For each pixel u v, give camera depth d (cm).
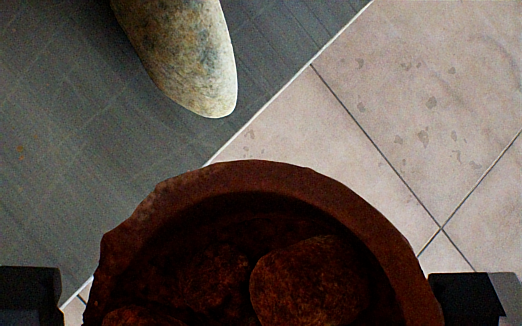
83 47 41.4
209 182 15.8
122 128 41.8
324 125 133.8
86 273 40.4
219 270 16.1
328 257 15.2
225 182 15.8
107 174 41.3
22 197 39.6
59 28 41.1
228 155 127.0
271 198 15.9
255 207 16.4
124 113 41.9
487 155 145.5
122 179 41.5
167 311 16.7
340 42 136.4
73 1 41.5
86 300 116.6
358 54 137.5
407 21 141.9
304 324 14.7
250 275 15.7
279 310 15.1
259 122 129.5
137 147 42.0
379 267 15.5
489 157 145.6
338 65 135.9
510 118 148.2
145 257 16.6
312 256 15.1
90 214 40.7
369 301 15.4
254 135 128.9
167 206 16.1
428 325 14.3
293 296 14.8
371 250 14.6
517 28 150.9
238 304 16.0
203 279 16.1
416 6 142.9
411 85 140.9
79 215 40.5
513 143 147.9
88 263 40.5
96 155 41.1
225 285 15.8
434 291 15.8
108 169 41.3
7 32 40.1
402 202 137.9
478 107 145.7
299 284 14.7
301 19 46.3
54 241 39.9
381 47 139.3
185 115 43.1
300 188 15.3
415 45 142.0
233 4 44.8
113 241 16.4
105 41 41.9
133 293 16.6
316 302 14.7
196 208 16.2
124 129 41.8
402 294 14.4
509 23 150.3
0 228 39.0
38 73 40.4
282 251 15.1
